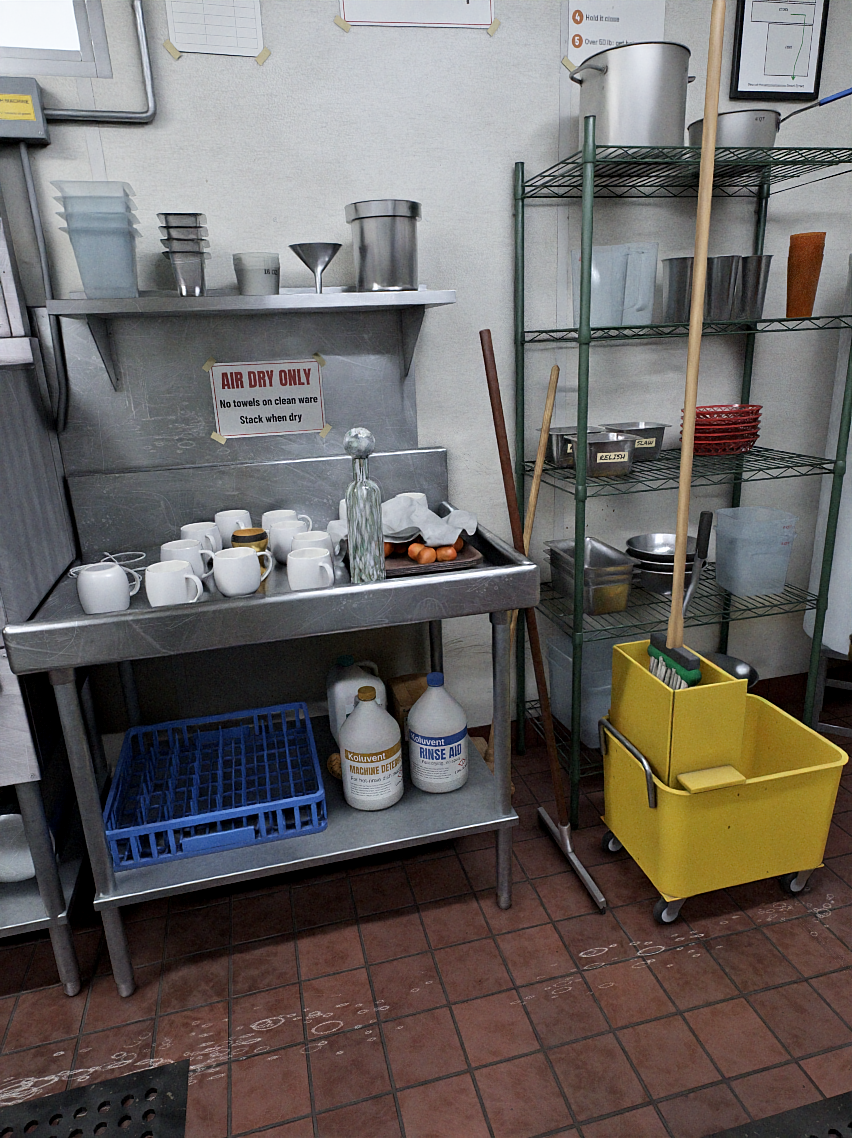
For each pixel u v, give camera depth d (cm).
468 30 191.7
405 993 164.9
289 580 156.9
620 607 209.3
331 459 210.7
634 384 230.9
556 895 191.5
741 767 212.6
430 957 174.1
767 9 207.4
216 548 181.1
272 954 177.0
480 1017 158.3
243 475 205.9
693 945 174.5
